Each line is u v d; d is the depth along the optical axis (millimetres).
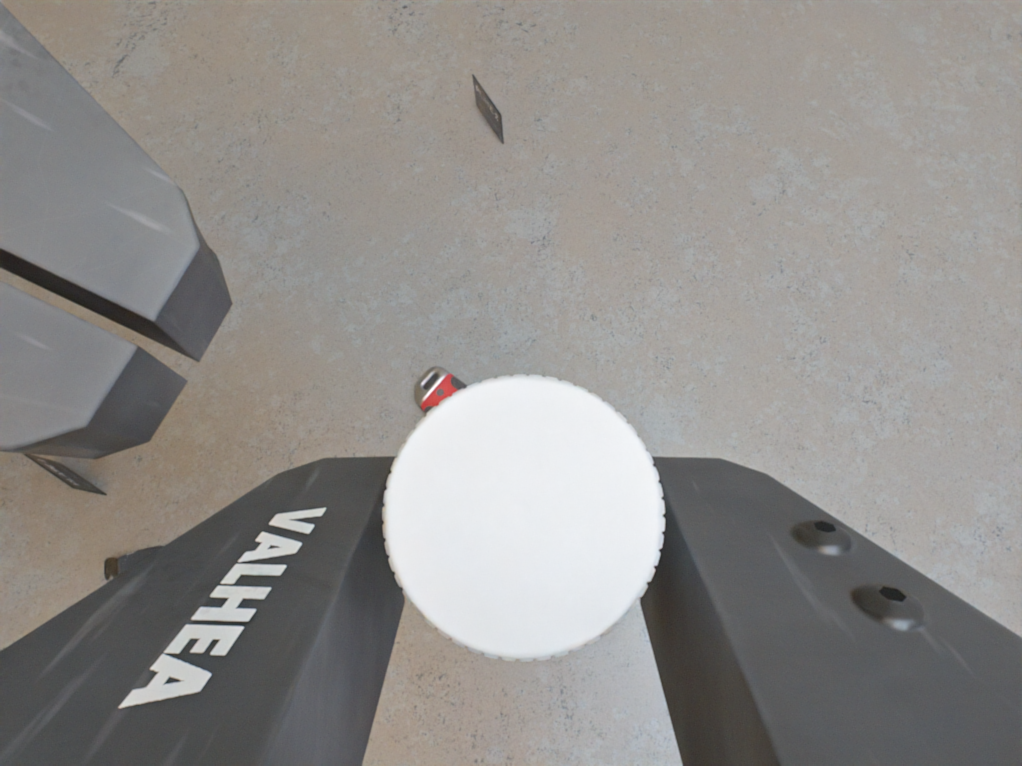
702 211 458
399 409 422
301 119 491
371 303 444
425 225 461
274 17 521
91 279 71
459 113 489
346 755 68
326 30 516
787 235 450
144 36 519
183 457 416
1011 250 442
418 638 380
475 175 472
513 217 461
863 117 477
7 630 388
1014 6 503
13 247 70
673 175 467
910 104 479
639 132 479
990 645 58
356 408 423
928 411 411
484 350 432
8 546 403
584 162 473
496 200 465
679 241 452
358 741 73
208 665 55
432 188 470
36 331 69
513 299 442
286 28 518
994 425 407
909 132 472
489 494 70
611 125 481
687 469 90
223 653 56
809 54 495
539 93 492
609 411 72
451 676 374
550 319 437
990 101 478
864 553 71
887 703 51
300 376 430
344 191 471
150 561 70
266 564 69
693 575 70
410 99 494
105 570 394
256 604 63
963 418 409
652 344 430
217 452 417
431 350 433
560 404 73
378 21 517
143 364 76
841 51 495
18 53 73
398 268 452
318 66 505
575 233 456
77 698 52
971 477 398
